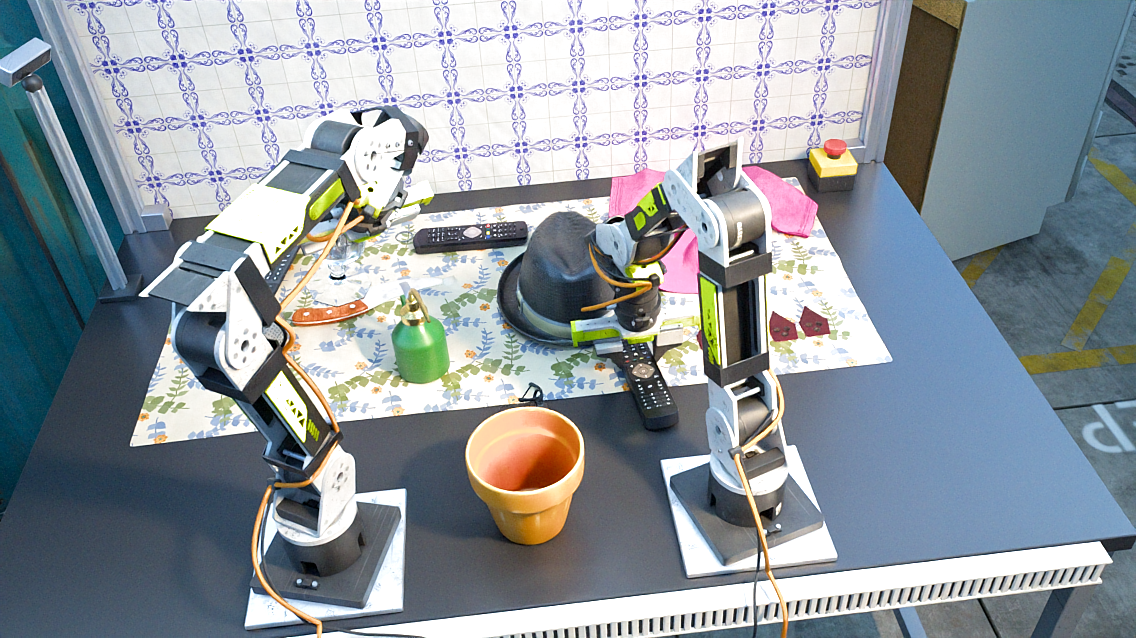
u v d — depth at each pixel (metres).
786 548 1.172
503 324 1.532
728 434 1.120
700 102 1.776
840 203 1.753
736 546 1.159
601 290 1.469
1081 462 1.267
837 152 1.747
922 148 2.829
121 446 1.369
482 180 1.832
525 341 1.498
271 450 1.079
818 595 1.136
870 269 1.601
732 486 1.142
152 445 1.367
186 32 1.595
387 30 1.628
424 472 1.306
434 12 1.617
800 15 1.689
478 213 1.778
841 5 1.685
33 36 1.629
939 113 2.719
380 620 1.134
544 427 1.217
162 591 1.179
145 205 1.787
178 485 1.308
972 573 1.149
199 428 1.388
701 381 1.415
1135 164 3.482
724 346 1.077
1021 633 2.088
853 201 1.756
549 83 1.720
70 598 1.177
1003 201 3.019
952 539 1.184
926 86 2.738
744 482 1.088
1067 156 3.011
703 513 1.199
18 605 1.173
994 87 2.705
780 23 1.694
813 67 1.755
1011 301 2.933
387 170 1.079
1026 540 1.178
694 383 1.412
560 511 1.169
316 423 1.046
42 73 1.667
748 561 1.160
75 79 1.594
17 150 1.747
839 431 1.328
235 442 1.365
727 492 1.154
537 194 1.822
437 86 1.702
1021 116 2.819
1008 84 2.720
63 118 1.731
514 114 1.752
